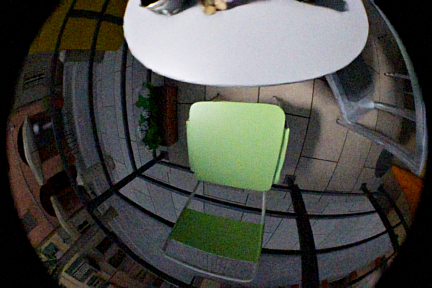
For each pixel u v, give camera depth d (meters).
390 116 0.369
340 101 0.522
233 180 0.554
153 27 0.162
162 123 0.980
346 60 0.094
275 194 1.032
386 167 0.487
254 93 0.820
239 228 0.406
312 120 0.745
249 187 0.542
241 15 0.123
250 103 0.426
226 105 0.454
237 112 0.451
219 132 0.498
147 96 0.739
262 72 0.150
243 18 0.125
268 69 0.146
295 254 0.362
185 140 1.121
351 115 0.506
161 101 0.914
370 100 0.396
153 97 0.851
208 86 0.899
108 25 0.557
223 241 0.368
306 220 0.536
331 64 0.109
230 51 0.151
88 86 0.409
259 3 0.106
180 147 1.165
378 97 0.412
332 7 0.057
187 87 0.948
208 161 0.560
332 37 0.089
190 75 0.180
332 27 0.080
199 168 0.588
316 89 0.663
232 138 0.490
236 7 0.119
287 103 0.771
